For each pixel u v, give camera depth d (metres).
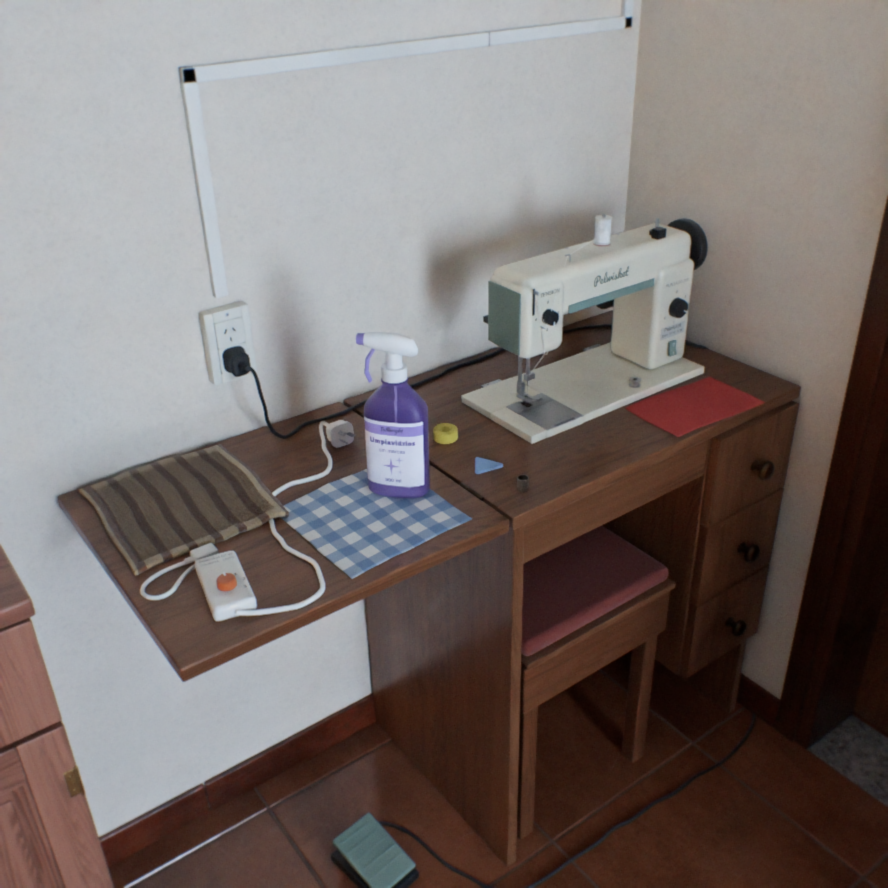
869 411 1.535
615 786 1.824
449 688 1.641
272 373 1.502
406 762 1.886
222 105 1.285
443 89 1.484
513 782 1.575
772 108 1.512
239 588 1.132
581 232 1.790
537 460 1.416
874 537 1.672
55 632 1.452
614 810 1.776
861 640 1.831
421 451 1.294
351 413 1.560
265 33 1.281
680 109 1.658
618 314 1.650
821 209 1.498
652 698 2.022
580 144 1.700
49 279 1.239
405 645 1.735
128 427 1.390
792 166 1.516
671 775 1.844
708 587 1.672
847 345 1.536
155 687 1.610
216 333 1.391
